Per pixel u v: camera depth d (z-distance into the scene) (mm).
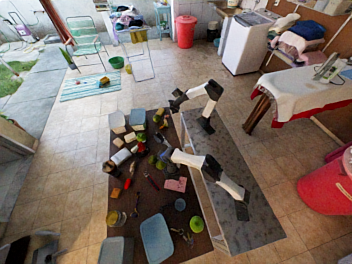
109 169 873
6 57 3661
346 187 1116
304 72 1529
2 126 1641
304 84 1406
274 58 2664
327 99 1451
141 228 726
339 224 1436
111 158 1044
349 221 1451
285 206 1539
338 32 1733
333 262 1269
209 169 643
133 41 2291
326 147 1965
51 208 1558
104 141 2074
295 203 1555
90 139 2098
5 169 1829
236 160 1019
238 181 930
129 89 2798
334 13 1557
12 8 3713
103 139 2095
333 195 1228
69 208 1556
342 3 1455
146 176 983
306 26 1891
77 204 1579
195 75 3057
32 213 1532
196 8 3554
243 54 2611
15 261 1238
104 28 4558
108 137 2115
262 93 1811
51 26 4187
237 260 1285
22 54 3747
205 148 1081
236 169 979
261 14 2487
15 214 1528
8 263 1201
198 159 674
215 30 3786
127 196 913
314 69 1555
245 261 1281
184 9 3504
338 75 1481
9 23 3911
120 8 2540
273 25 2245
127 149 1088
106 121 2305
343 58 1728
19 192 1663
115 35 2542
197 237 782
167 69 3215
